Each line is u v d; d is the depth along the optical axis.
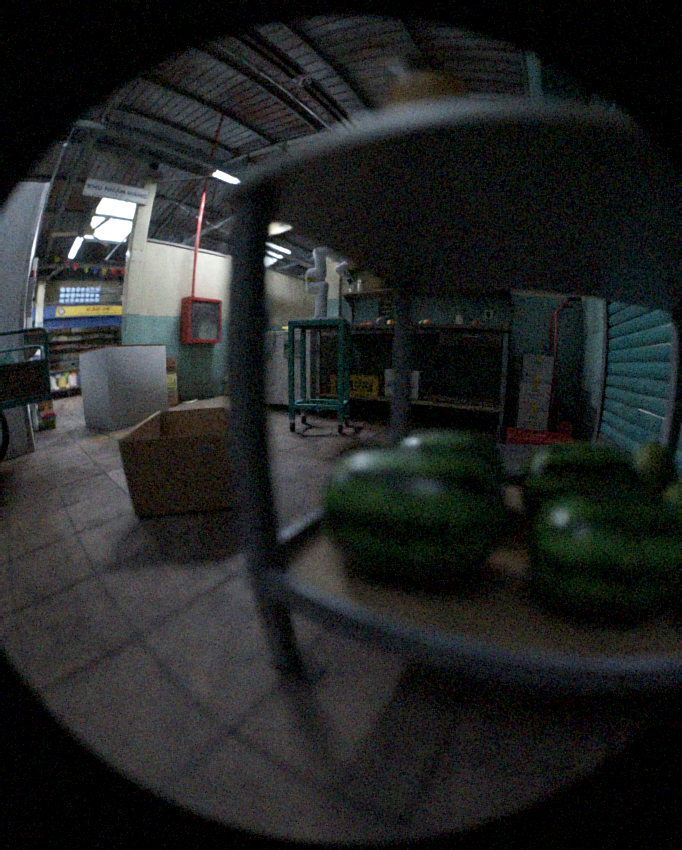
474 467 0.324
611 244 0.247
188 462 0.907
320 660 0.444
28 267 1.044
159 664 0.359
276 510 0.356
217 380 4.274
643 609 0.184
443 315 2.667
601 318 1.526
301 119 2.946
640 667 0.130
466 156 0.172
